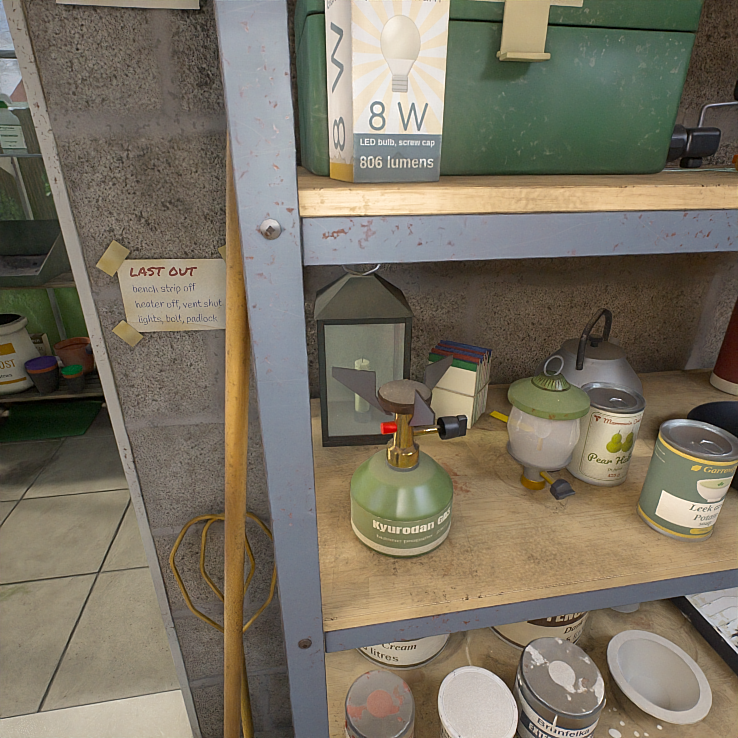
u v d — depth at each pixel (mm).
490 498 566
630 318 864
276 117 252
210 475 848
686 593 494
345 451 653
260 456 849
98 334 713
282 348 305
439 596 441
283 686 1120
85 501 1942
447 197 287
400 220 287
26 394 2260
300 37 423
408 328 599
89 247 665
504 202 294
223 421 808
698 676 696
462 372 677
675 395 805
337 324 589
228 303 440
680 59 400
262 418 323
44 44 567
